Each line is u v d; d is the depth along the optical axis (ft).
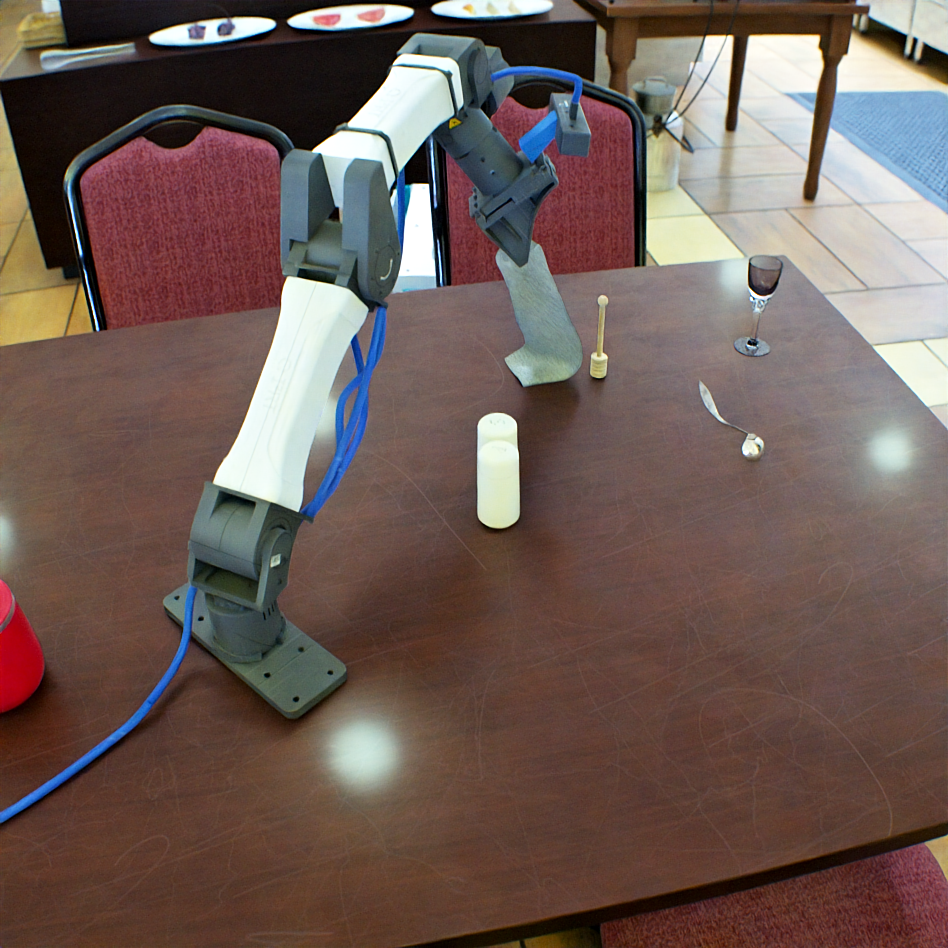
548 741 2.673
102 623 3.029
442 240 5.637
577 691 2.804
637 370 4.069
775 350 4.181
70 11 9.124
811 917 3.135
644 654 2.904
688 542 3.270
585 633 2.973
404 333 4.326
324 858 2.406
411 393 3.967
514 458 3.184
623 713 2.740
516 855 2.406
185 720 2.740
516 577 3.162
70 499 3.499
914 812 2.448
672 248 10.339
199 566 2.804
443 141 3.318
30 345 4.352
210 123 5.067
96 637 2.983
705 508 3.400
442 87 2.967
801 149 12.676
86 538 3.336
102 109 8.992
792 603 3.044
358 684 2.838
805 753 2.612
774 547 3.242
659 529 3.322
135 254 5.213
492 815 2.497
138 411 3.917
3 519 3.420
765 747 2.633
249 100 9.253
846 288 9.665
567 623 3.006
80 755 2.642
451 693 2.808
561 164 5.499
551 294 3.786
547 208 5.603
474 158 3.337
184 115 5.011
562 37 9.440
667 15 9.629
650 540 3.282
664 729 2.693
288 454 2.731
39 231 9.626
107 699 2.796
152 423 3.850
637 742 2.662
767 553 3.221
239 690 2.823
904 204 11.326
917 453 3.618
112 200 5.058
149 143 5.026
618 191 5.631
